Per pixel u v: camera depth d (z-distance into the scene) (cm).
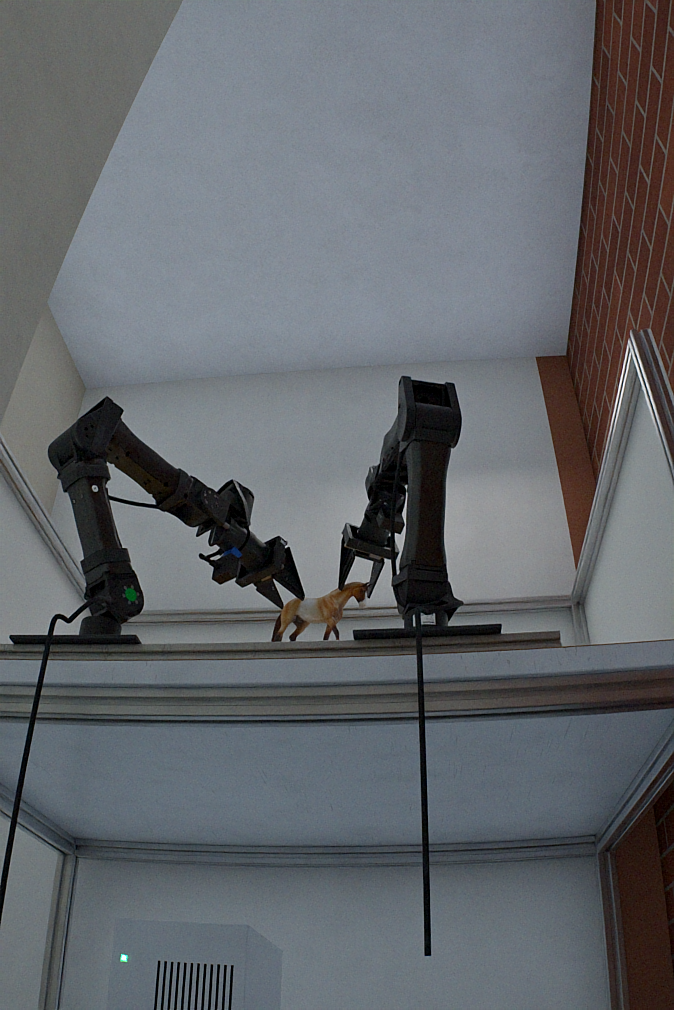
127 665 105.2
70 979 162.6
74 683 104.4
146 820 157.0
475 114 196.7
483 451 241.4
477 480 235.2
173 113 197.7
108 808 151.6
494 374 260.0
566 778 131.8
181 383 273.7
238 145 205.5
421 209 220.5
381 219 223.6
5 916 172.5
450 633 104.4
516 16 174.9
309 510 235.5
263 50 184.1
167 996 106.7
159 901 172.8
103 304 248.6
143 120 199.1
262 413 260.8
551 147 203.1
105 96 94.7
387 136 202.8
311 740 117.5
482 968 156.9
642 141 153.4
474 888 167.8
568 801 142.7
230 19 177.5
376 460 243.9
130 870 177.8
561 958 155.8
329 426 254.2
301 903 170.0
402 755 122.1
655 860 165.7
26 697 105.3
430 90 191.9
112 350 264.0
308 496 238.6
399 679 100.6
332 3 174.3
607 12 162.6
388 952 161.4
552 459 236.8
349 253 233.1
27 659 107.2
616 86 165.9
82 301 247.5
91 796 145.6
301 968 161.0
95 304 248.6
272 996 125.3
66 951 160.4
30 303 74.9
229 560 144.1
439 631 104.0
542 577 213.5
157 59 185.5
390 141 204.0
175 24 178.2
